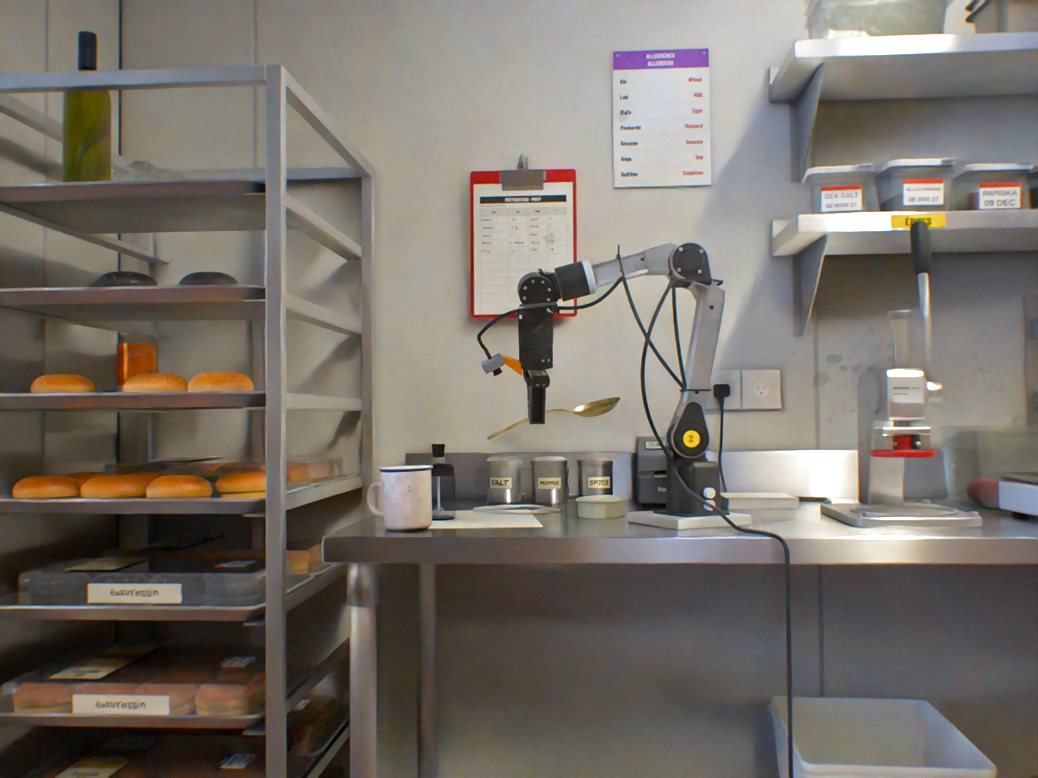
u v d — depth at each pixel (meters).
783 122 2.193
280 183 1.574
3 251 1.840
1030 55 1.913
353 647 1.557
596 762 2.178
